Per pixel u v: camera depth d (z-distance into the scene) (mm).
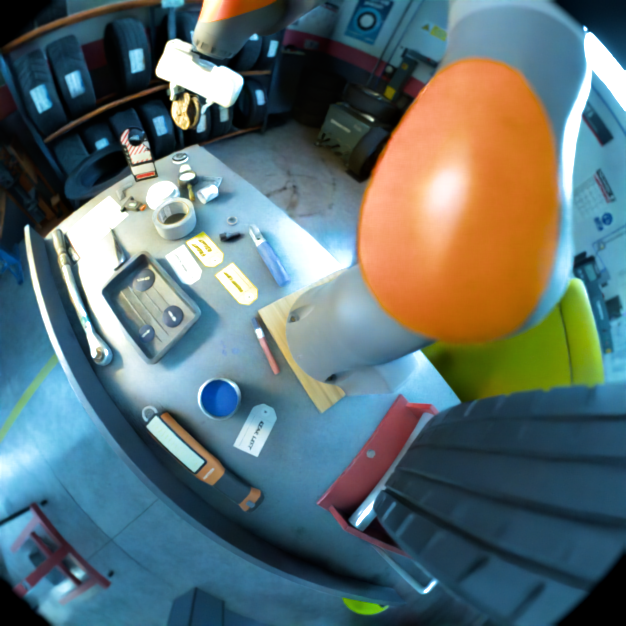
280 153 1956
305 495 357
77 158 724
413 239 94
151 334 372
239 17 123
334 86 1737
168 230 415
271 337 448
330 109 1704
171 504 228
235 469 343
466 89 54
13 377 635
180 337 369
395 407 461
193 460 299
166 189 452
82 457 722
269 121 2127
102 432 231
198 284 439
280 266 468
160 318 391
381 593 244
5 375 599
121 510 691
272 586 734
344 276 309
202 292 436
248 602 626
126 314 369
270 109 2202
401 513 136
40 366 773
